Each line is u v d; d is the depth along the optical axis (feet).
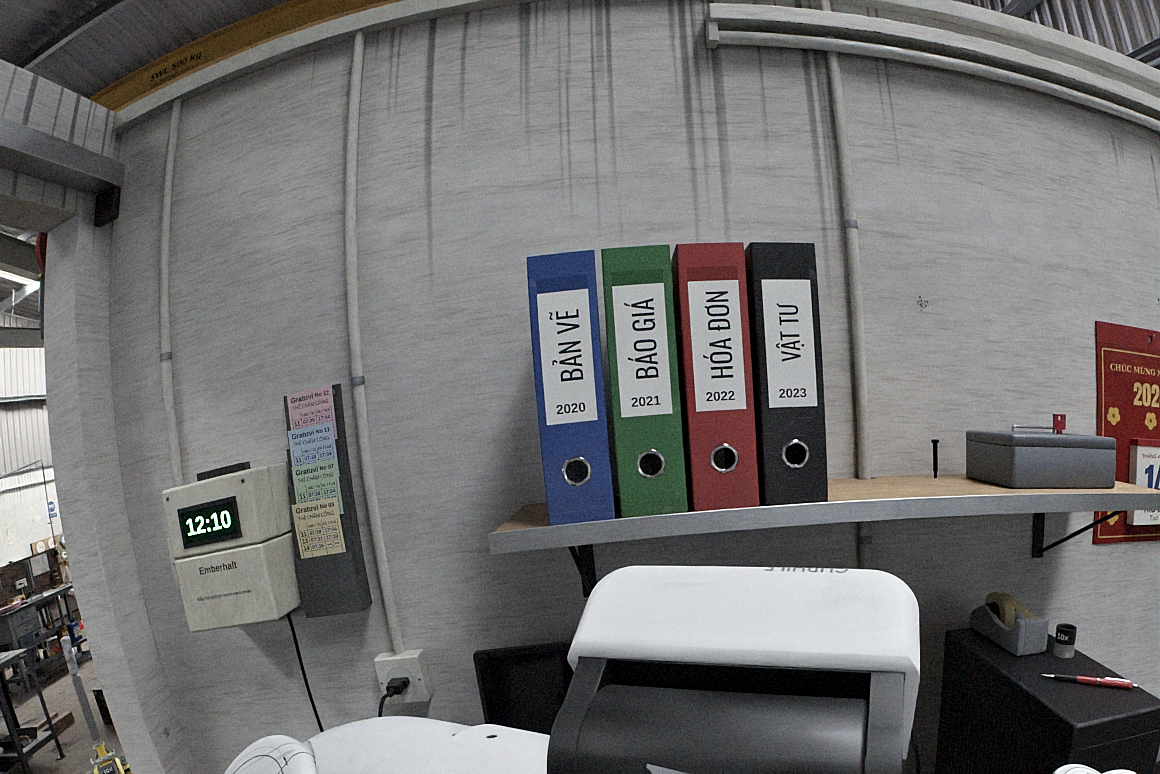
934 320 3.230
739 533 3.472
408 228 2.715
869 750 0.634
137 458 2.795
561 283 2.147
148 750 3.022
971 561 3.704
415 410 3.032
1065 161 2.967
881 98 2.770
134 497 2.860
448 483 3.177
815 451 2.474
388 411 3.010
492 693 2.996
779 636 0.728
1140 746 2.426
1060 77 2.648
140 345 2.589
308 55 2.210
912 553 3.638
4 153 1.124
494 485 3.217
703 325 2.268
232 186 2.411
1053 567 3.795
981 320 3.256
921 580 3.698
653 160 2.782
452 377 3.010
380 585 3.285
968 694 3.263
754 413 2.404
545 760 0.798
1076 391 3.453
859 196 2.962
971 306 3.224
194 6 6.872
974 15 2.512
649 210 2.873
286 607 2.961
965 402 3.398
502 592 3.397
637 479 2.420
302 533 2.994
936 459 3.288
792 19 2.425
